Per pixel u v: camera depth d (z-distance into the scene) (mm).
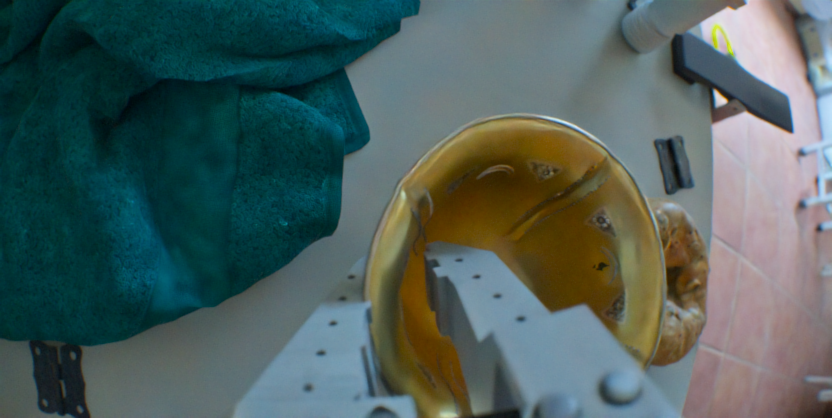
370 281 98
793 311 1647
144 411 145
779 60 1997
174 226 151
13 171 116
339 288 103
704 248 213
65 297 125
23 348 128
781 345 1575
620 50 249
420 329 143
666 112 254
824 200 1575
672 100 258
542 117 117
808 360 1700
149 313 135
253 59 145
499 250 161
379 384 177
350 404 59
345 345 82
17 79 124
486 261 109
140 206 136
